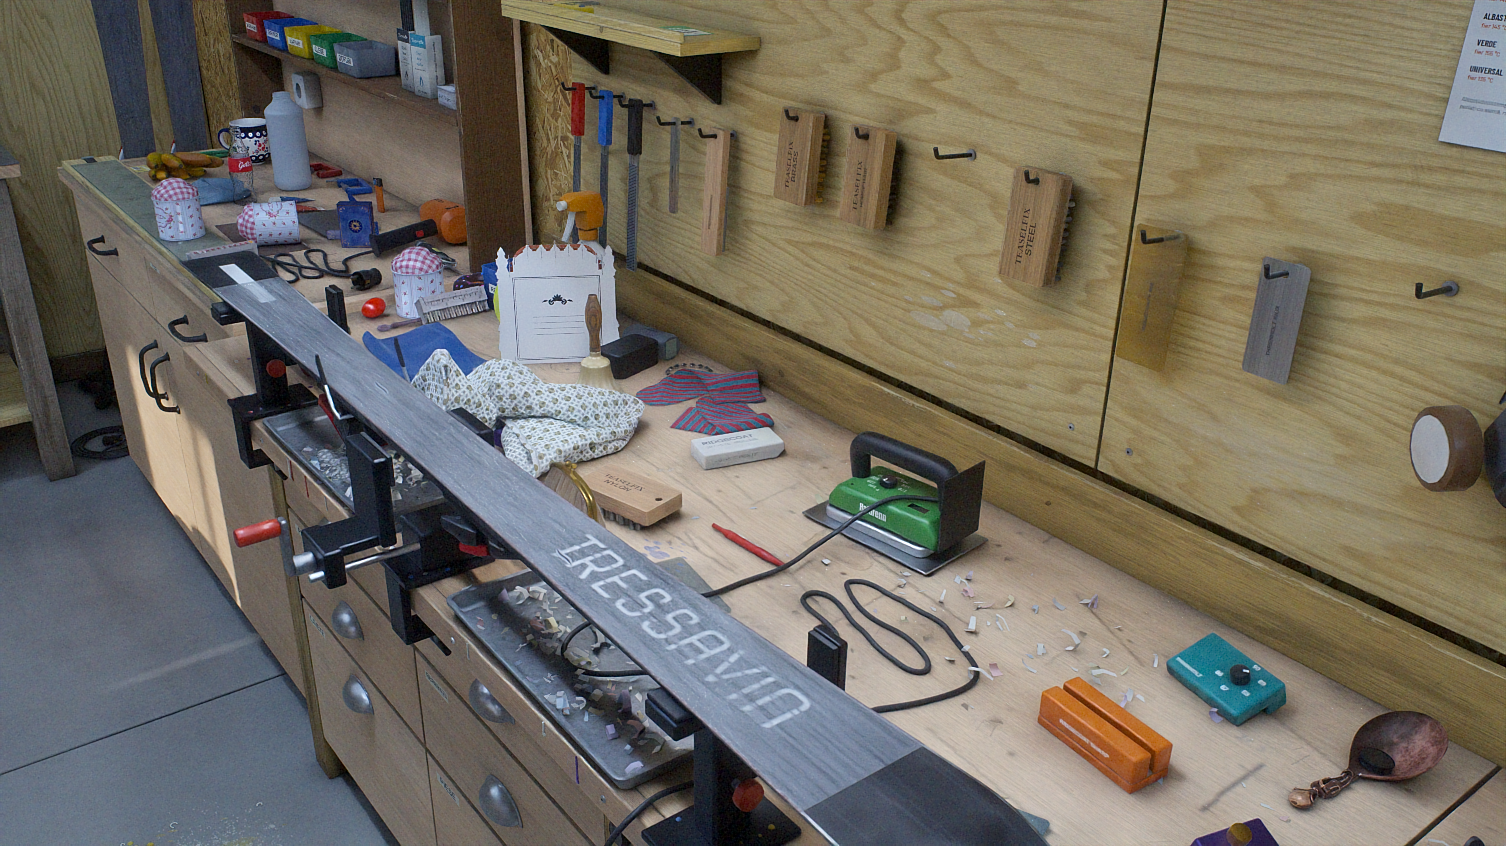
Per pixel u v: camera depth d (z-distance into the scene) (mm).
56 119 3928
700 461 1703
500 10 2290
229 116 3998
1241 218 1262
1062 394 1506
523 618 1360
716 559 1485
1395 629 1218
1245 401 1310
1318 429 1252
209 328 2398
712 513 1587
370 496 1359
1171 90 1288
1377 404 1197
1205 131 1269
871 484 1539
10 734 2555
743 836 1059
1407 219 1132
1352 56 1134
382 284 2377
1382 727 1185
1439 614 1200
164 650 2827
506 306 1983
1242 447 1327
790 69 1752
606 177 2131
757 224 1902
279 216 2542
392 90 2580
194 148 3350
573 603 1084
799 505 1610
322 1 3030
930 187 1594
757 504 1610
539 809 1568
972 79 1495
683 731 960
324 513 1637
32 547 3223
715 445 1711
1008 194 1495
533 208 2508
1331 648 1279
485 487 1271
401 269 2174
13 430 3850
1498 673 1151
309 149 3368
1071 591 1434
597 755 1129
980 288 1569
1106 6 1324
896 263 1679
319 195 2958
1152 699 1254
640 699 1233
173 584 3076
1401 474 1196
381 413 1430
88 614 2952
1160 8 1275
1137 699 1254
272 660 2800
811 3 1685
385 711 2015
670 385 1945
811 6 1686
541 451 1658
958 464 1652
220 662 2790
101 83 3970
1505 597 1146
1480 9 1038
